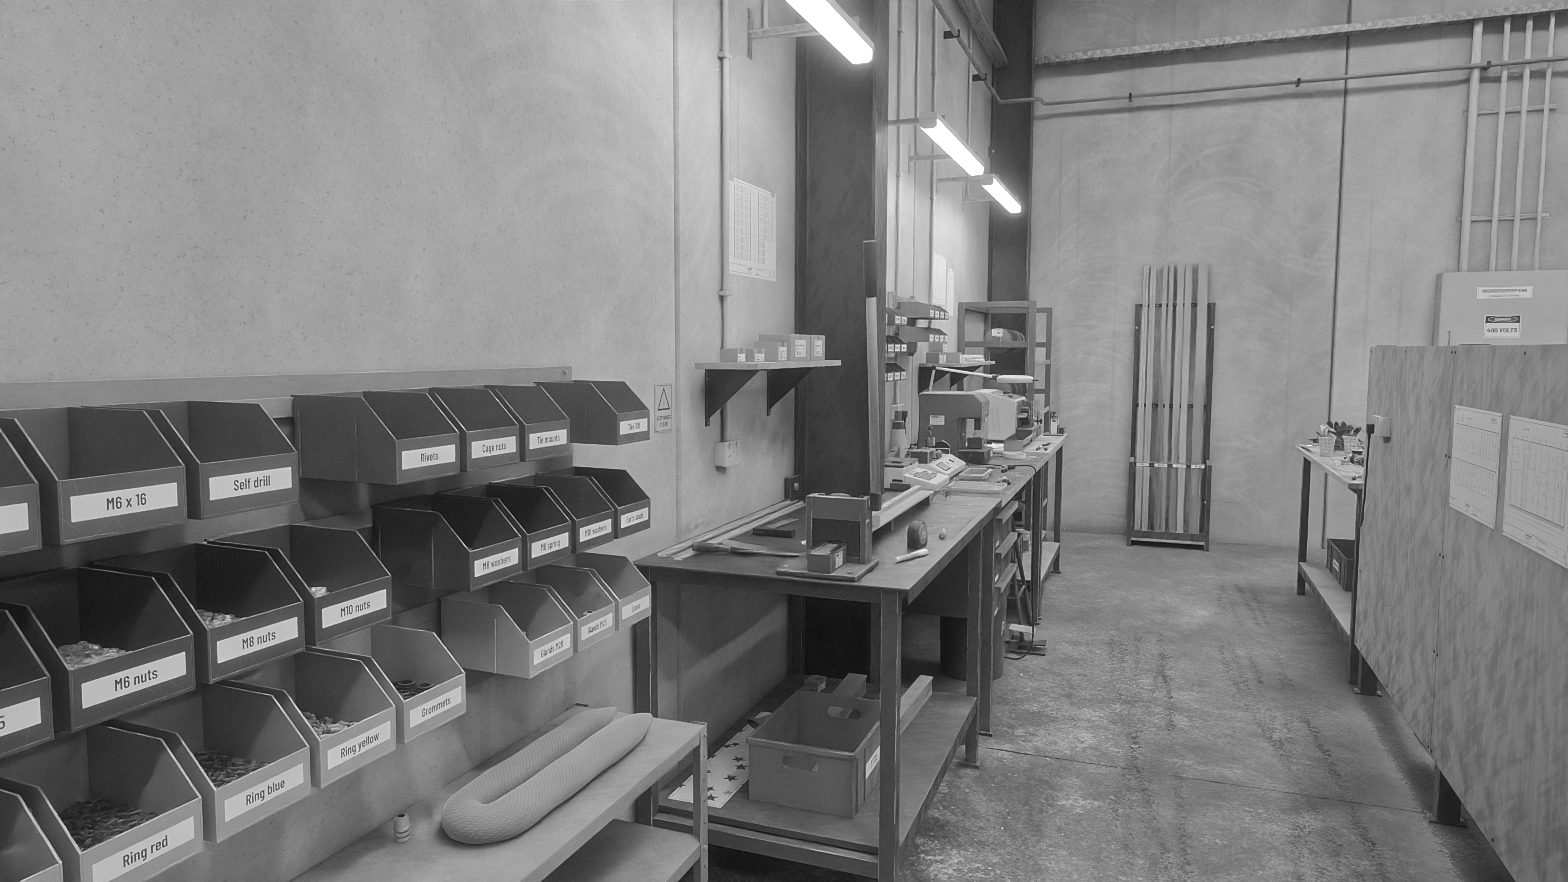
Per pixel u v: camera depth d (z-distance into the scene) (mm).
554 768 1790
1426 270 6727
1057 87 7516
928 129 4123
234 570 1306
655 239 2584
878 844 2365
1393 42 6695
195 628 1146
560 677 2229
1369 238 6836
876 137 3439
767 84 3278
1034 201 7644
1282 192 7011
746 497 3223
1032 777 3311
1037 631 5023
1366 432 3748
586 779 1823
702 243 2851
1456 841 2882
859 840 2385
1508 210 6531
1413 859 2780
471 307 1898
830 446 3666
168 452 1111
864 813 2523
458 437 1541
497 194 1962
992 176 5510
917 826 2545
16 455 966
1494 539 2510
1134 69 7307
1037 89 7571
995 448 5341
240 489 1174
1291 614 5347
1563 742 2058
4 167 1124
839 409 3642
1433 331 6740
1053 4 7480
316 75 1534
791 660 3685
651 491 2608
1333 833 2929
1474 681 2625
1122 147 7379
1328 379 6996
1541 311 6394
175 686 1104
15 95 1133
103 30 1224
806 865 2746
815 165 3603
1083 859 2779
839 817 2502
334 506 1582
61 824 1018
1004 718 3840
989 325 7532
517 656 1748
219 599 1321
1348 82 6812
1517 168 6461
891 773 2283
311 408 1467
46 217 1168
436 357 1810
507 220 1995
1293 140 6961
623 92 2407
